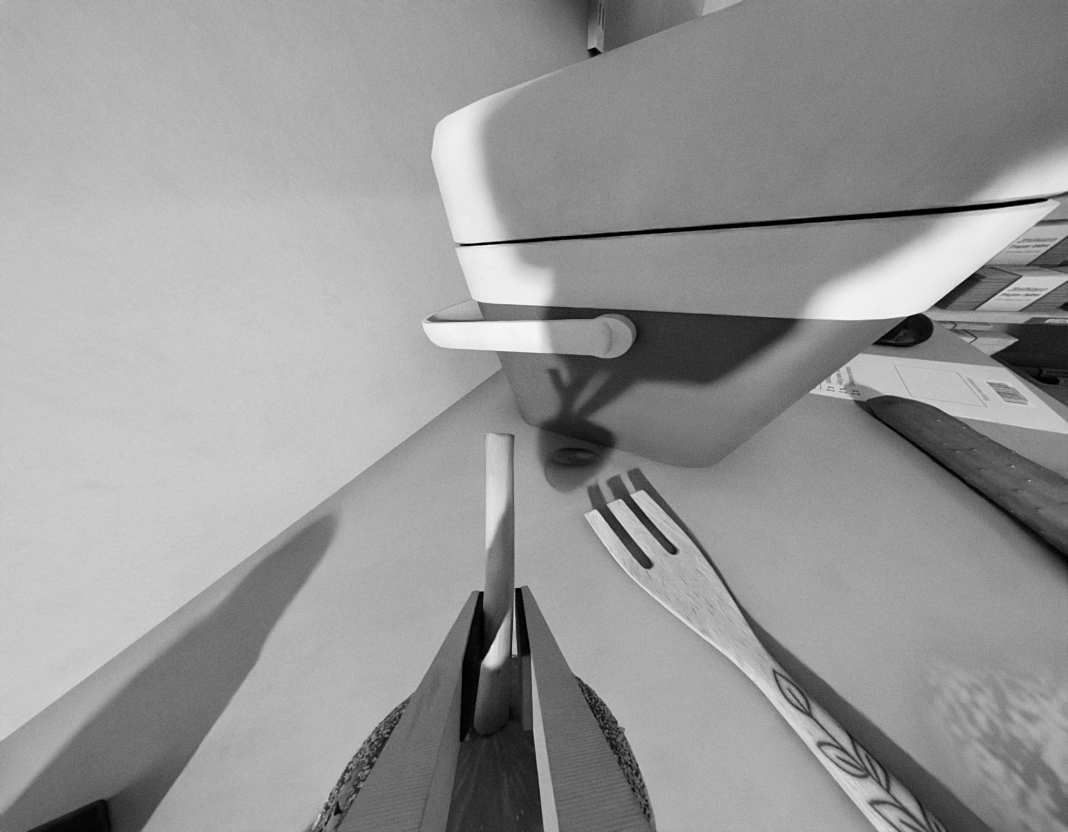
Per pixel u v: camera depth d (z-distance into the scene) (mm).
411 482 234
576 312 135
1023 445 205
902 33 52
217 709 129
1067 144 54
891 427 232
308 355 180
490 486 74
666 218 89
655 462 226
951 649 122
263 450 177
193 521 159
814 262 81
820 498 186
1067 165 57
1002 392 253
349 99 152
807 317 93
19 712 129
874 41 53
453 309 231
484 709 58
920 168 62
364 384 221
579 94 77
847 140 63
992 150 57
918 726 106
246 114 124
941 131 57
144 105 103
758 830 92
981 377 273
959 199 63
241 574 182
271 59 125
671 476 213
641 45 67
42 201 94
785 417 255
